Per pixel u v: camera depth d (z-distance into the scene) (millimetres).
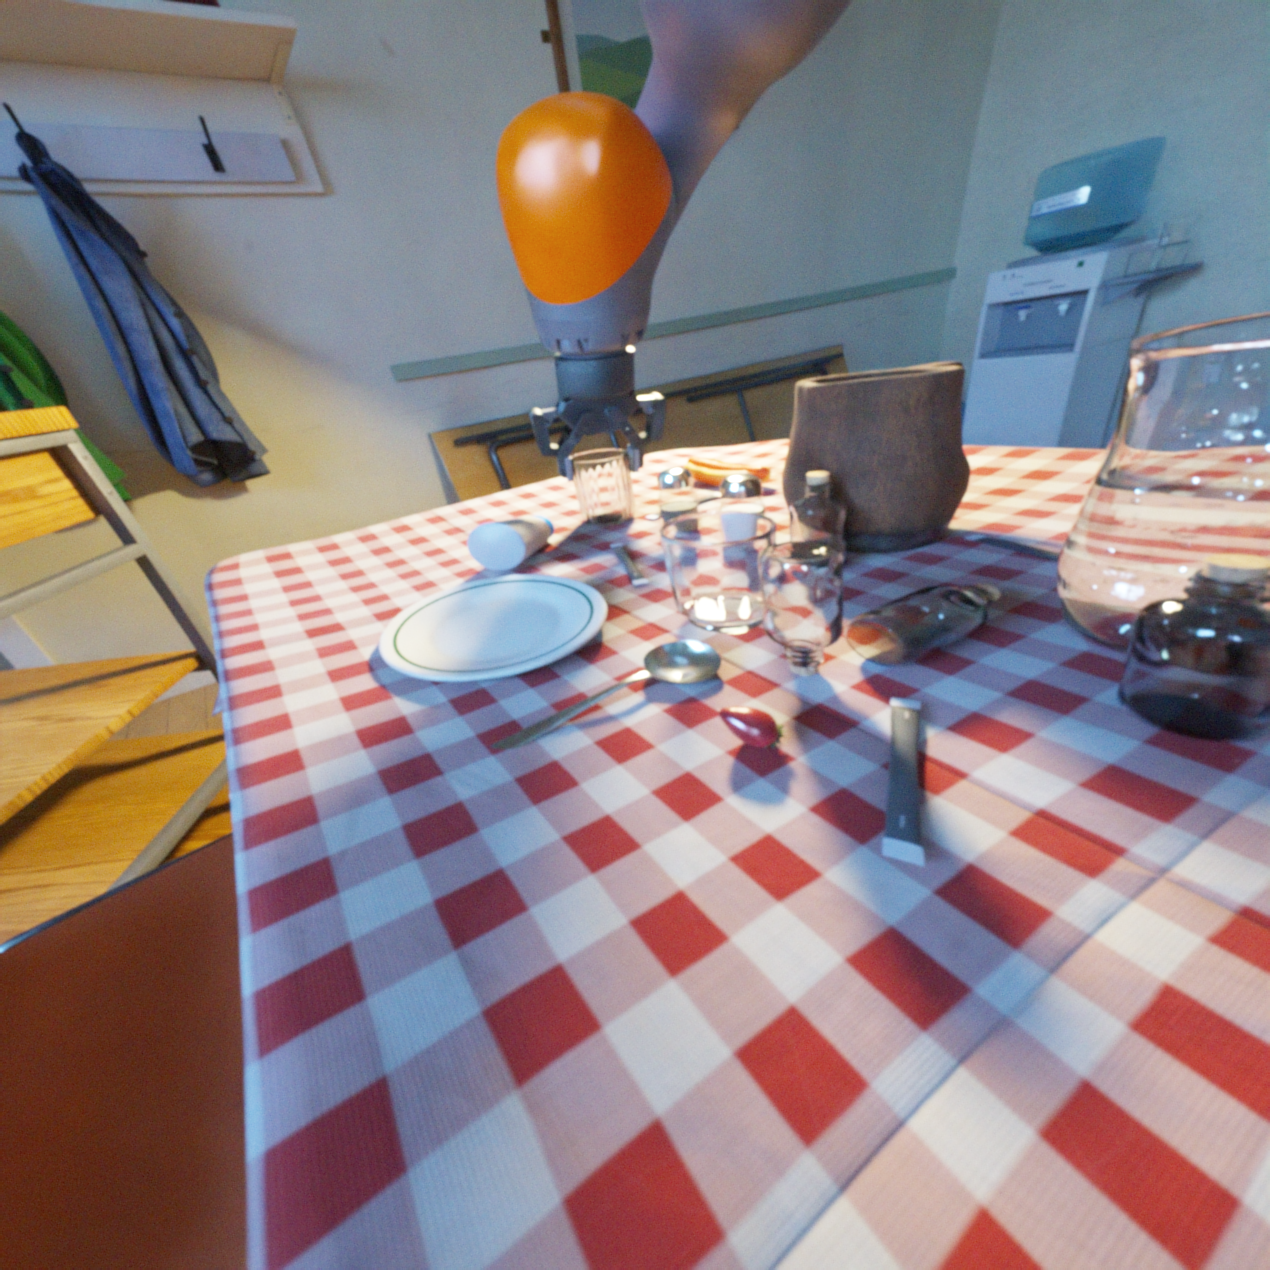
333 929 231
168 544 1600
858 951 208
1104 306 2138
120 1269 369
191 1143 408
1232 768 261
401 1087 184
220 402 1400
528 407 1950
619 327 517
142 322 1299
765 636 399
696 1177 164
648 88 483
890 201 2382
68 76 1265
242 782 316
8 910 811
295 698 396
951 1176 162
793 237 2226
